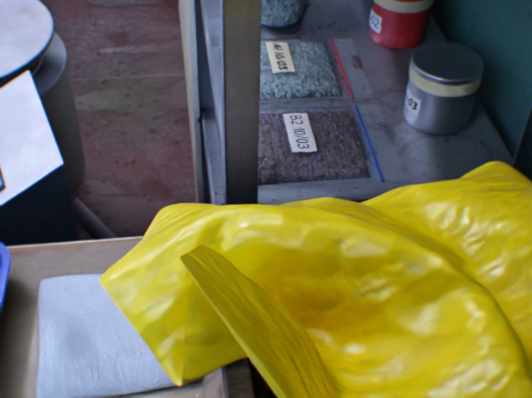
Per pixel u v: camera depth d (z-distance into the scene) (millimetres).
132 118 2384
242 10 686
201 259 382
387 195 597
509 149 991
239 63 724
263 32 1129
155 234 496
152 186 2155
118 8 2879
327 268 466
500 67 1001
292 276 478
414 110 950
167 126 2357
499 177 596
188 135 2326
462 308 436
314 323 489
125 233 2019
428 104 930
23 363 652
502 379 398
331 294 469
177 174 2194
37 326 681
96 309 691
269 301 422
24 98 1315
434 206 572
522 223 527
